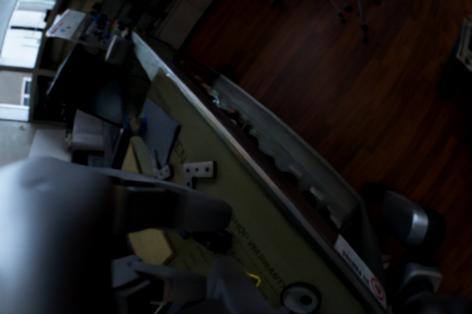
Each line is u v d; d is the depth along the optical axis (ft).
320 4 3.109
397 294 0.538
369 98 2.659
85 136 3.805
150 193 0.235
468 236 0.974
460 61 0.721
